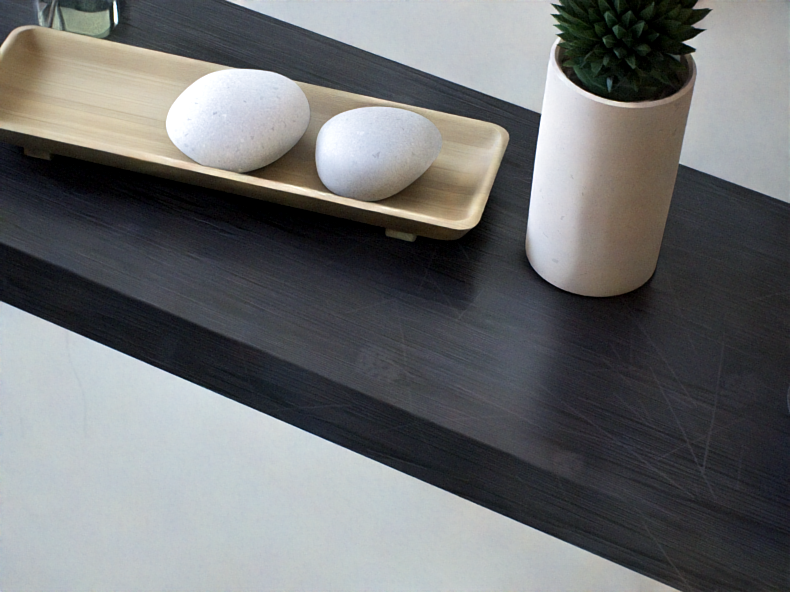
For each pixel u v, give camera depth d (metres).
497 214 1.234
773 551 1.054
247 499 1.680
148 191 1.229
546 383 1.132
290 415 1.156
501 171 1.264
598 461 1.092
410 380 1.127
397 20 1.321
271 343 1.141
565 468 1.087
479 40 1.300
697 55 1.230
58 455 1.767
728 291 1.197
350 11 1.335
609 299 1.185
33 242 1.190
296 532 1.675
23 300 1.209
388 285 1.182
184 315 1.153
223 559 1.742
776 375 1.148
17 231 1.196
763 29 1.199
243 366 1.151
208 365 1.165
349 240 1.208
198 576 1.773
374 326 1.156
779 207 1.255
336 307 1.166
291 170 1.228
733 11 1.201
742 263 1.215
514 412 1.114
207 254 1.191
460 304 1.174
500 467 1.101
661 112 1.102
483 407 1.116
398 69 1.333
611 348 1.156
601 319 1.172
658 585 1.511
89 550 1.828
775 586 1.056
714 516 1.069
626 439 1.105
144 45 1.335
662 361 1.150
